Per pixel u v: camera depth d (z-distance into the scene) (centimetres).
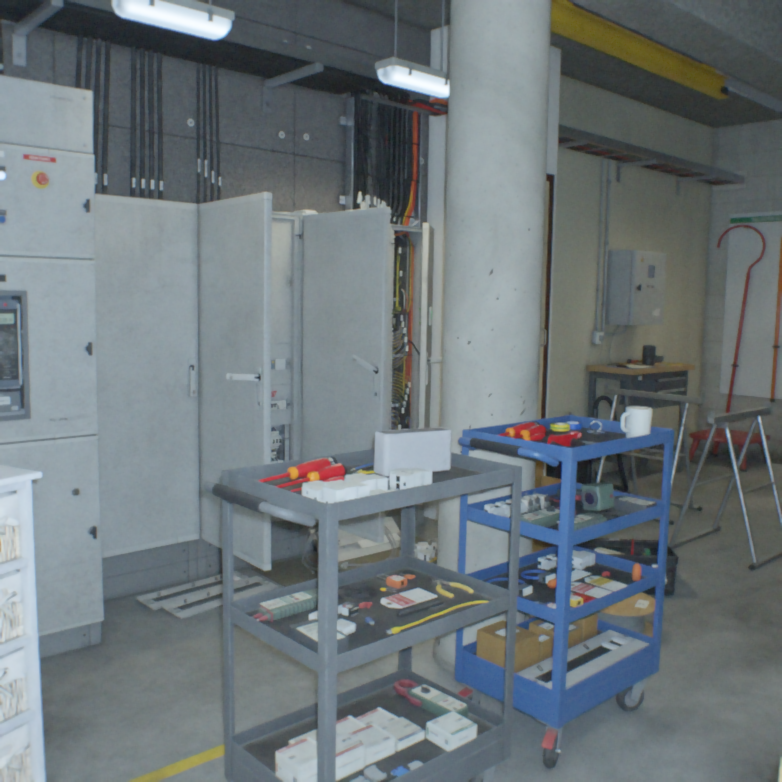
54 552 279.3
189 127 365.0
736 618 332.6
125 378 333.8
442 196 460.6
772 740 237.2
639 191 619.8
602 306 599.6
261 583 362.0
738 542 441.7
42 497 274.9
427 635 179.5
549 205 491.1
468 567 274.9
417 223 457.9
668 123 639.9
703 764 224.5
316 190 415.6
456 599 203.7
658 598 253.4
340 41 416.9
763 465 660.9
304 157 408.7
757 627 323.2
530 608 224.1
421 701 214.8
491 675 236.7
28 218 263.3
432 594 206.6
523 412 270.6
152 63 341.8
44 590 278.1
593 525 221.6
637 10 324.5
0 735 160.6
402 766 187.0
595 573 258.1
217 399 345.1
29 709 168.4
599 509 246.3
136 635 305.9
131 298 332.3
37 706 168.6
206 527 360.0
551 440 219.8
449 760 188.8
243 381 327.2
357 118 421.7
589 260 583.1
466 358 268.7
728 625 325.2
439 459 202.5
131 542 342.2
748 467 651.7
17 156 259.0
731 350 690.4
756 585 372.8
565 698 220.5
